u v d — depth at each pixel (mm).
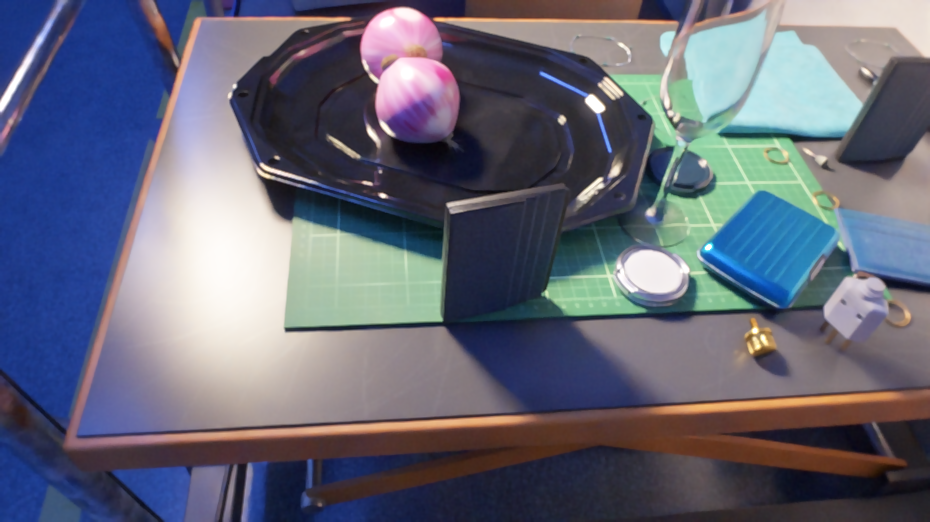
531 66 662
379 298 480
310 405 424
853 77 723
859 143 608
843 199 588
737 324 489
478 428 426
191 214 526
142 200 536
